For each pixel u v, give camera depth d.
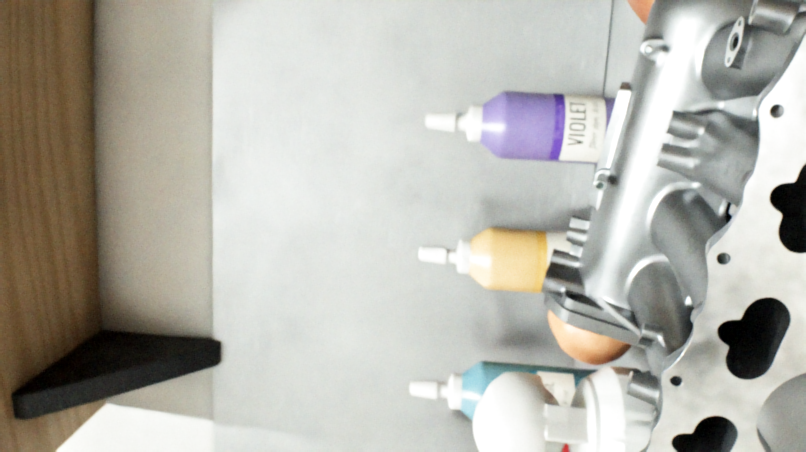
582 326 0.329
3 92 0.505
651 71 0.289
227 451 0.720
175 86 0.653
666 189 0.295
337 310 0.686
